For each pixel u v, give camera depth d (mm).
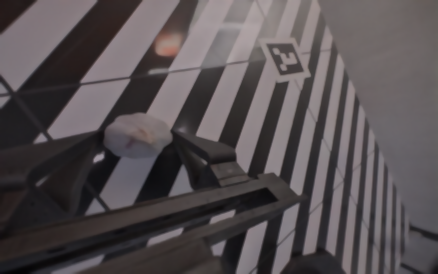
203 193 64
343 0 759
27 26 114
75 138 82
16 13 112
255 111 204
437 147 775
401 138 868
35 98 112
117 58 138
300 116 244
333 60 310
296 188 223
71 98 121
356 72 868
